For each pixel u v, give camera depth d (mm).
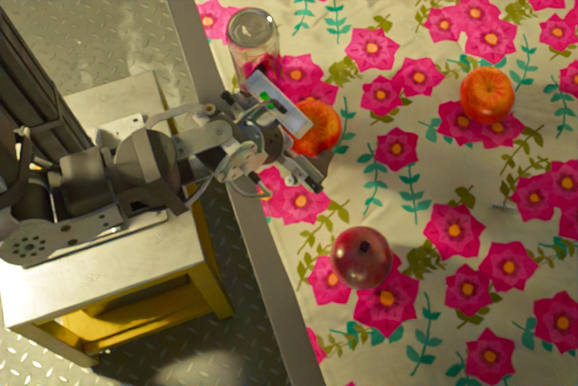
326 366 965
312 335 984
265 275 1021
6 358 1656
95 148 871
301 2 1234
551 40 1203
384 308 1001
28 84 993
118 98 1453
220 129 874
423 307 1002
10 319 1252
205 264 1328
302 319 994
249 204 1069
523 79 1169
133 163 845
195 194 918
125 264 1299
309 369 964
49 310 1260
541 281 1020
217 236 1795
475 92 1086
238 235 1797
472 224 1058
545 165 1101
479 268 1028
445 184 1086
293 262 1030
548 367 967
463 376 961
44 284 1281
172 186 866
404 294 1009
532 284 1018
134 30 2068
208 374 1646
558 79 1170
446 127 1129
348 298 1007
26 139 812
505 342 981
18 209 820
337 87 1159
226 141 870
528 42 1201
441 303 1005
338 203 1071
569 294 1012
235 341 1680
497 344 980
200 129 876
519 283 1018
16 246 811
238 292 1732
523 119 1136
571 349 978
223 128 878
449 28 1212
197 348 1672
